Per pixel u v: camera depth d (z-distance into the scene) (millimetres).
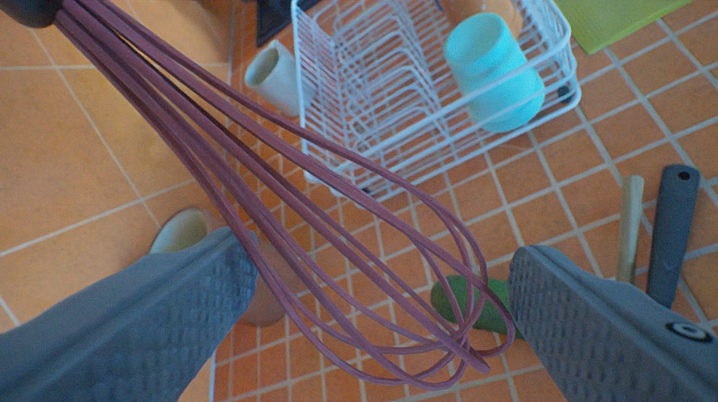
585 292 88
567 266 104
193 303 87
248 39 974
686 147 377
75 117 586
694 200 344
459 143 519
